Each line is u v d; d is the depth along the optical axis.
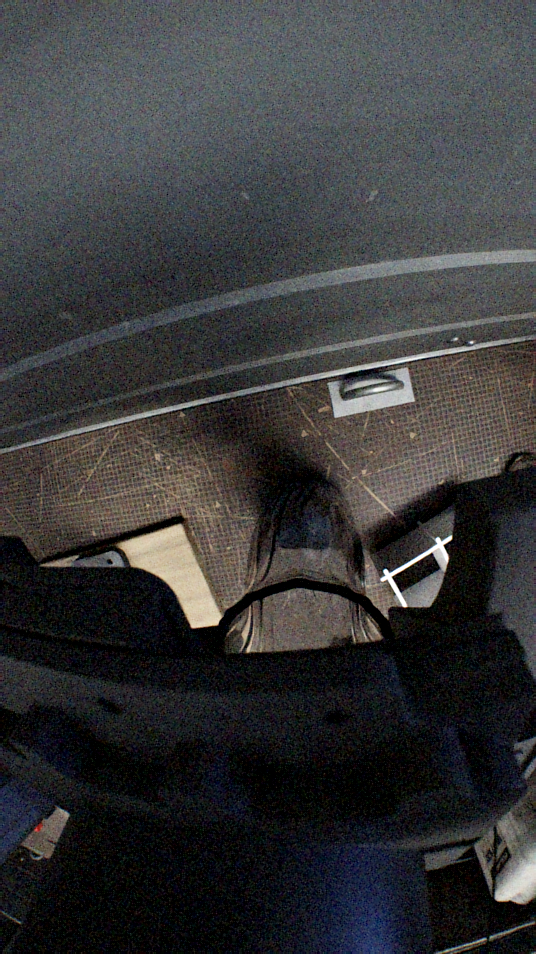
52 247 0.051
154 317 0.105
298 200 0.058
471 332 0.235
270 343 0.166
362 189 0.057
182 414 0.318
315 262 0.087
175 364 0.165
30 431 0.256
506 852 0.159
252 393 0.318
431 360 0.308
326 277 0.103
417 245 0.085
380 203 0.063
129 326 0.106
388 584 0.308
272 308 0.117
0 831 0.056
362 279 0.105
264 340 0.158
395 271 0.104
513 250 0.099
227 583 0.315
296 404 0.313
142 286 0.078
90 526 0.322
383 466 0.309
